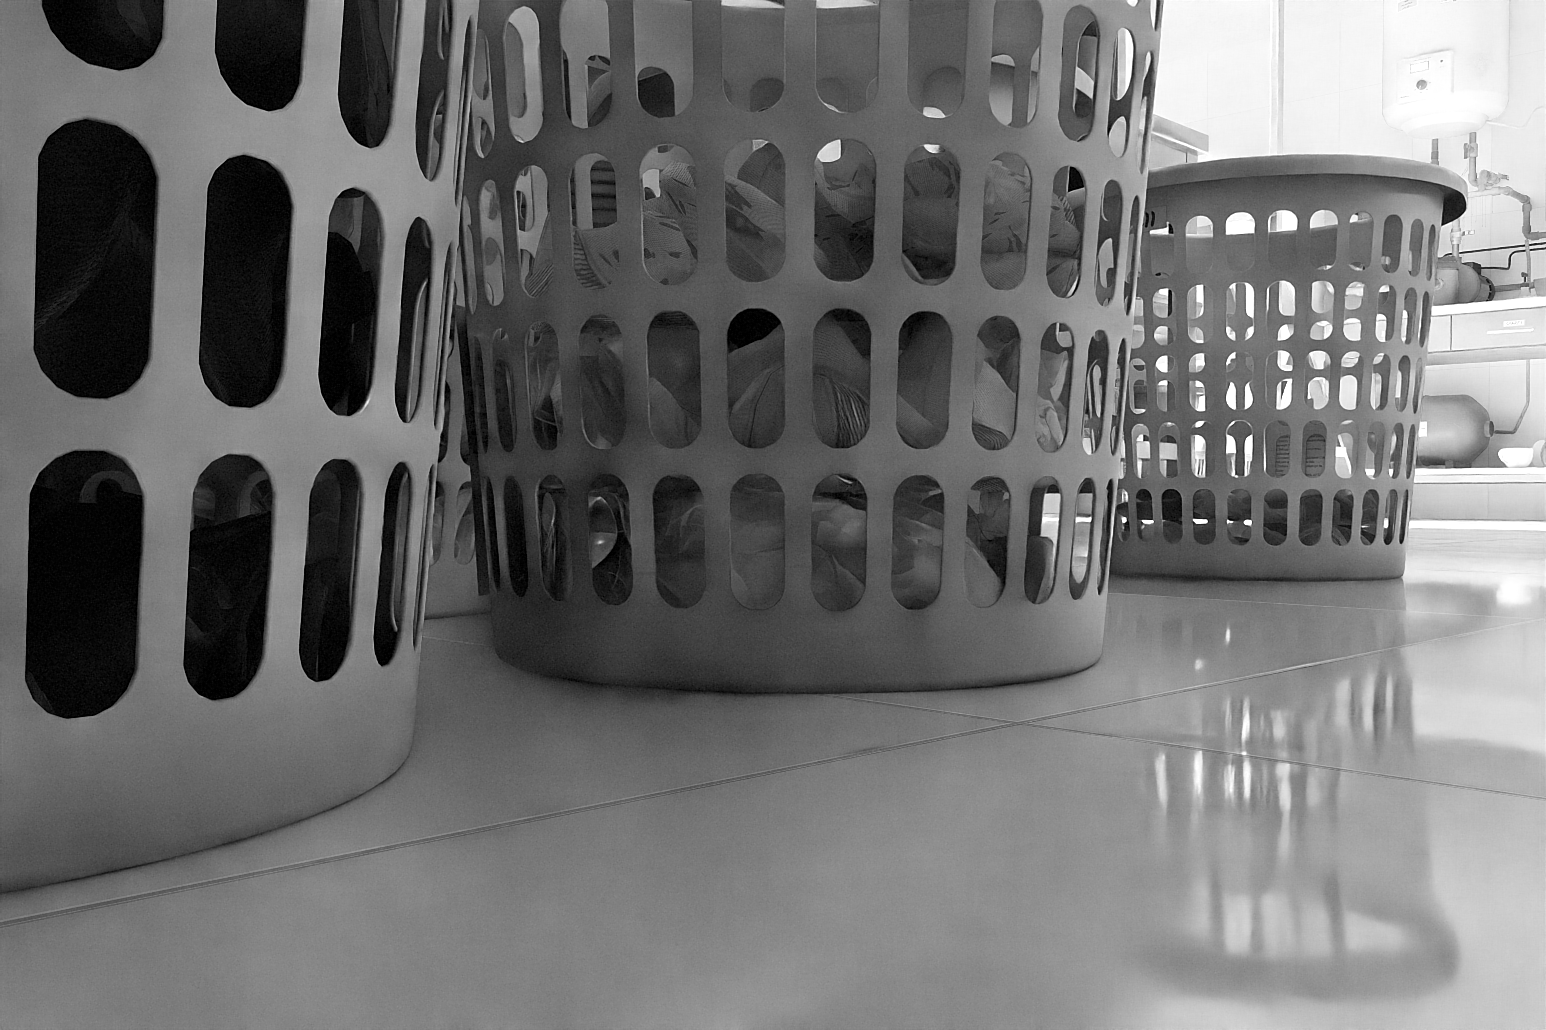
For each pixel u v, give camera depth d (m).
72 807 0.284
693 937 0.254
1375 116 5.680
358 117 0.406
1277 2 3.715
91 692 0.309
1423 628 0.864
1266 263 1.310
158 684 0.296
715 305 0.551
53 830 0.282
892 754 0.435
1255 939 0.254
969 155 0.554
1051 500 6.808
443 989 0.227
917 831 0.335
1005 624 0.586
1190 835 0.332
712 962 0.241
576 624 0.594
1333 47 5.802
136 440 0.287
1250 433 1.644
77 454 0.522
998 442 0.596
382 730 0.374
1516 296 5.306
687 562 0.585
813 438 0.552
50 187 0.290
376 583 0.361
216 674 0.351
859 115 0.541
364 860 0.307
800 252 0.545
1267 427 1.637
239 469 0.539
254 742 0.320
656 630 0.573
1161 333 3.263
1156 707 0.535
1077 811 0.357
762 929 0.259
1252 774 0.406
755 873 0.297
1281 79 3.695
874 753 0.437
